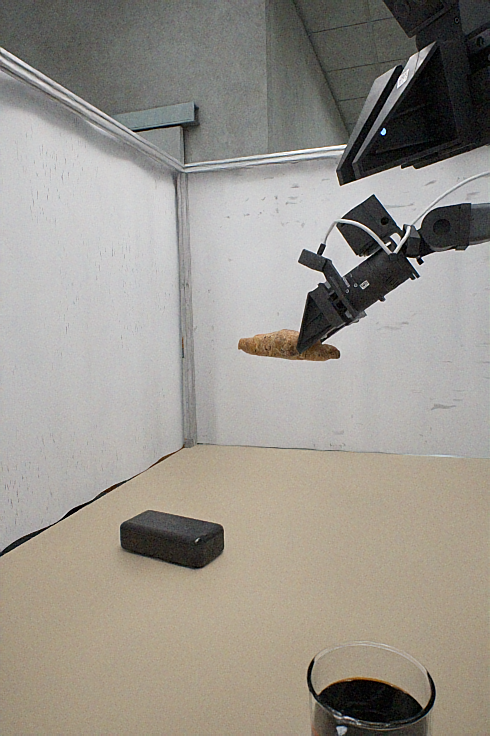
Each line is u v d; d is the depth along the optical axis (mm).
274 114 2740
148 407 1172
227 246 1308
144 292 1156
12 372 791
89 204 971
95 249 992
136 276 1119
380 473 1084
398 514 862
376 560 704
